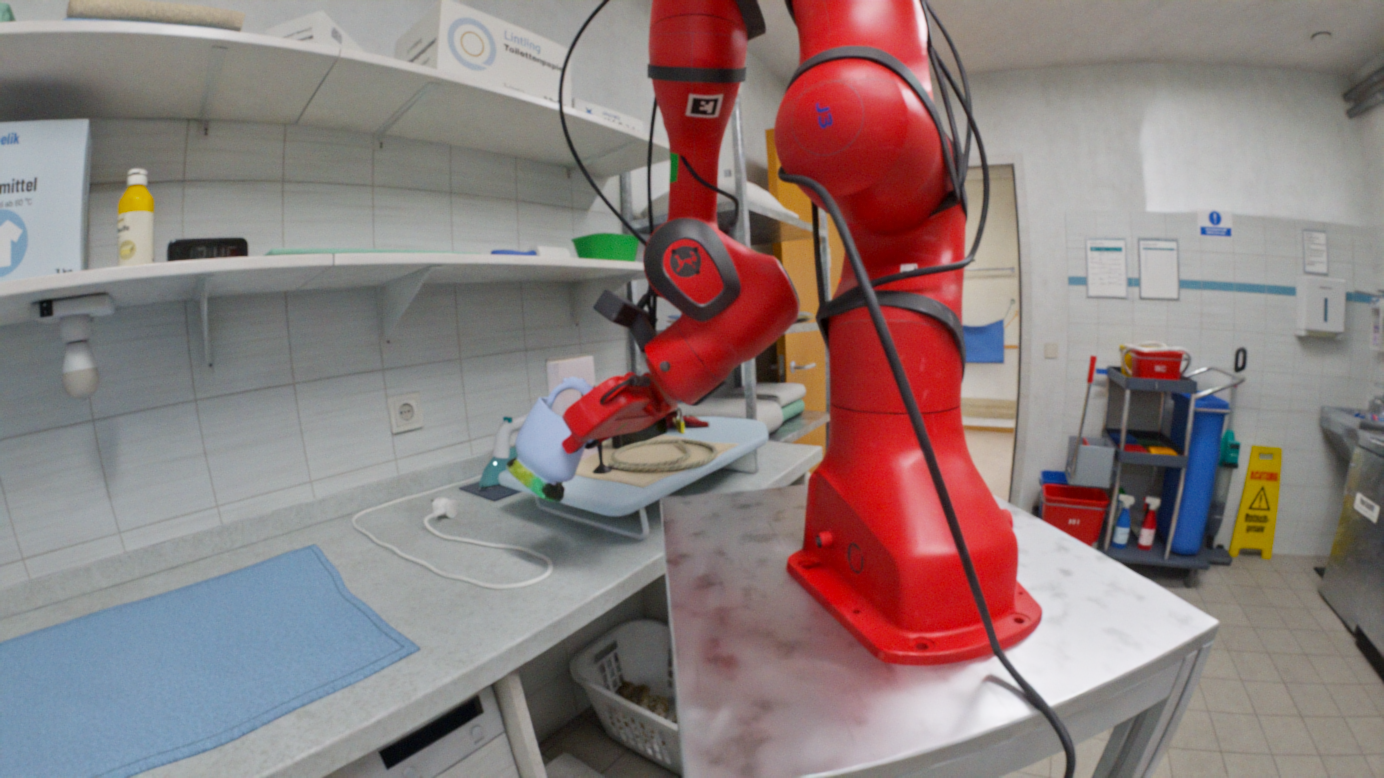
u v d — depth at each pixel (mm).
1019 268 2376
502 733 590
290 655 444
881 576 317
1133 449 1784
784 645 312
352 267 676
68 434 462
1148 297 1932
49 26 212
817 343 2451
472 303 1152
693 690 275
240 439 733
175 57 404
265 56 500
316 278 714
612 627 1630
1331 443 1335
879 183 276
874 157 264
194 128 585
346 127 822
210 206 642
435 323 1075
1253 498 1637
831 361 392
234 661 411
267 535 764
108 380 522
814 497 409
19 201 288
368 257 673
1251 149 1407
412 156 974
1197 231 1703
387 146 921
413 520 885
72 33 245
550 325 1360
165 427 613
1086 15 1437
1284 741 686
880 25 287
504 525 862
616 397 504
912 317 332
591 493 750
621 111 1524
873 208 304
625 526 845
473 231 1134
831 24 305
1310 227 1274
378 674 441
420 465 1063
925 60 289
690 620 350
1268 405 1579
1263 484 1601
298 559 684
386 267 732
